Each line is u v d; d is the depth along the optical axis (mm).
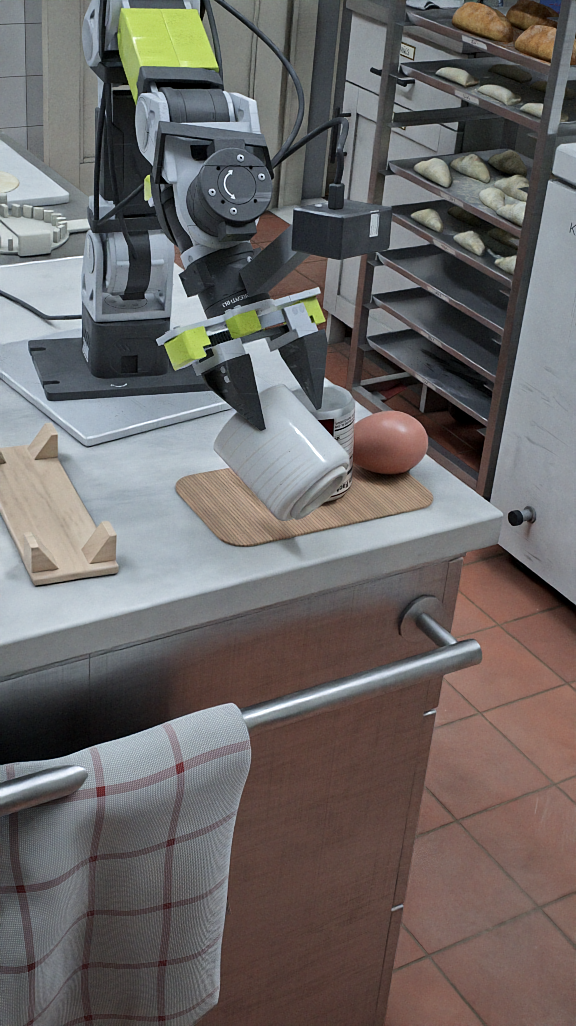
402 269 2947
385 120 2878
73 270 1687
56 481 1227
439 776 2270
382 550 1198
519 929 2000
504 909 2031
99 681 1130
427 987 1897
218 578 1130
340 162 1010
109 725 1160
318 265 4258
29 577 1110
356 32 3315
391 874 1478
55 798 1060
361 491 1266
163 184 1094
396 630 1291
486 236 2912
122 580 1116
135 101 1152
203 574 1133
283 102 4523
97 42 1226
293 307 1135
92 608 1080
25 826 1071
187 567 1140
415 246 3078
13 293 1610
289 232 1054
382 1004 1598
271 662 1224
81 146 4163
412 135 3206
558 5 3114
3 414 1348
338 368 3617
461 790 2245
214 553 1162
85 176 4213
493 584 2781
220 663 1192
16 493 1204
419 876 2074
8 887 1087
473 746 2342
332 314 3660
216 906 1193
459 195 2812
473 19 2695
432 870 2086
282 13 4316
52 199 1882
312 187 4795
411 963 1931
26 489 1211
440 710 2419
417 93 3159
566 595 2647
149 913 1158
